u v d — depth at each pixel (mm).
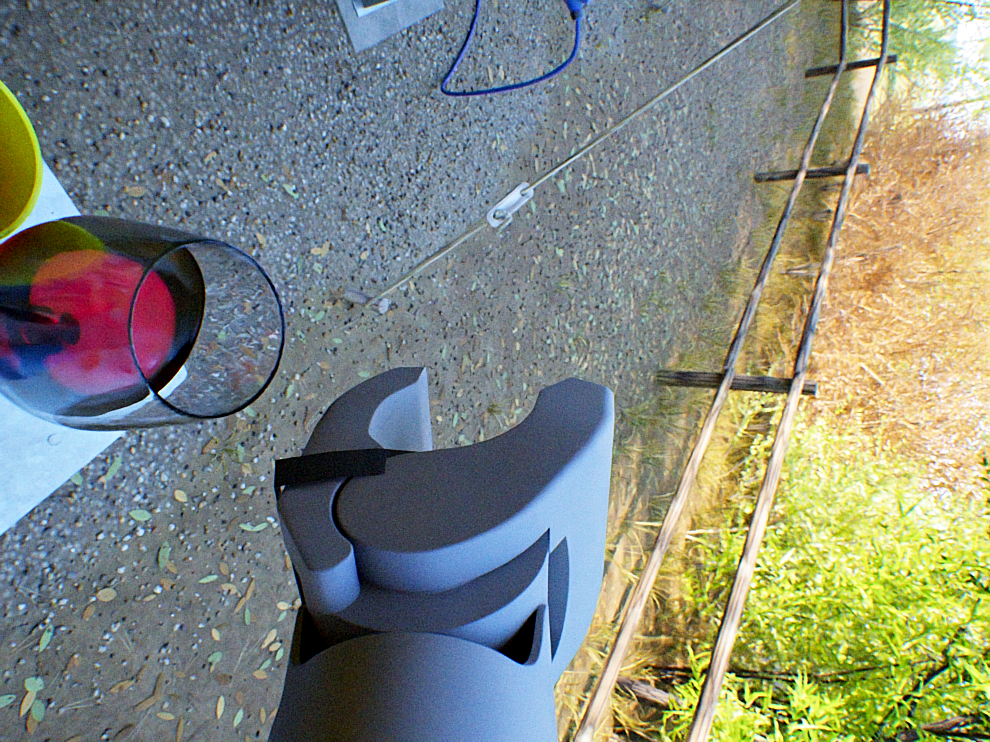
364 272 1715
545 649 155
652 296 3572
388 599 155
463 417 2145
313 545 153
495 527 156
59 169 1091
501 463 180
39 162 277
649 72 3300
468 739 121
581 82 2673
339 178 1614
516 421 2445
